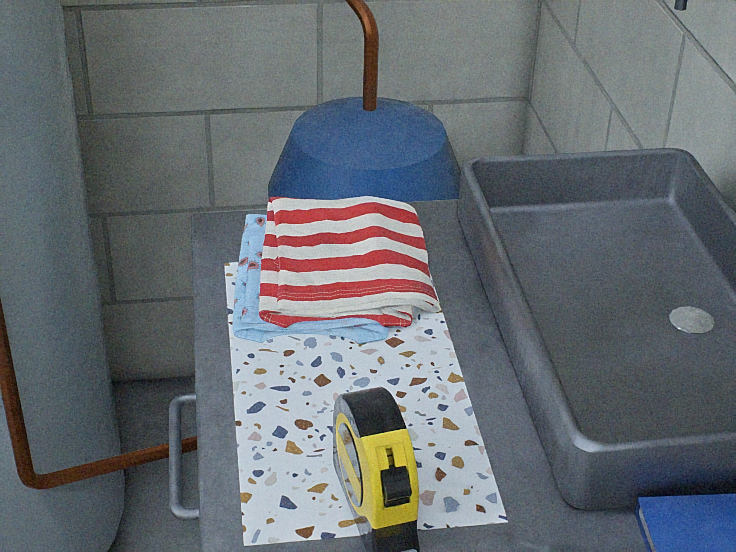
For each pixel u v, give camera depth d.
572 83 1.930
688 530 0.920
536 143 2.165
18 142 1.477
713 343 1.132
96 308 1.810
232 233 1.280
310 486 0.974
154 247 2.278
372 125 1.799
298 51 2.088
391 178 1.764
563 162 1.295
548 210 1.321
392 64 2.128
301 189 1.803
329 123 1.821
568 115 1.962
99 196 2.198
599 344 1.127
